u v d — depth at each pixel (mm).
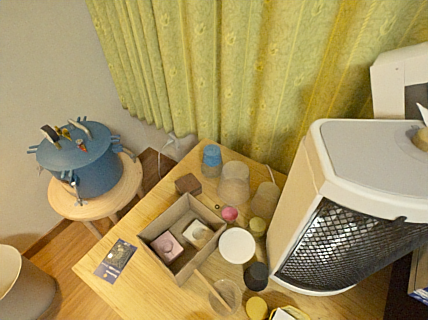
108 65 989
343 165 266
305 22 503
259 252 587
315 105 636
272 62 576
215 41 687
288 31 511
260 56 652
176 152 1353
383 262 369
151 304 516
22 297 845
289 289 533
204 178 734
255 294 527
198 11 605
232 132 834
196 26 631
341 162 269
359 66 479
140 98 976
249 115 807
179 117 939
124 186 865
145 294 528
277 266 481
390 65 357
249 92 745
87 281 546
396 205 241
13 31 733
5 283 995
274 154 809
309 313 503
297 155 362
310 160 309
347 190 253
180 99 887
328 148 283
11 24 723
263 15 581
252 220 595
